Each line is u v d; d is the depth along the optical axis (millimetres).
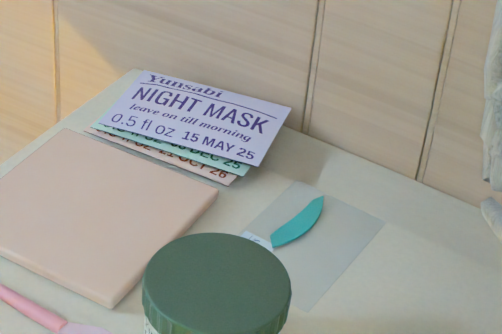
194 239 440
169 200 527
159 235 505
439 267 501
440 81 515
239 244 438
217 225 524
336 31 539
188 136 557
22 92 733
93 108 609
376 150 568
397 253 509
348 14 528
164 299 411
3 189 532
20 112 747
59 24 670
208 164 550
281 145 582
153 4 610
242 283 419
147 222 513
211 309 407
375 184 555
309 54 560
